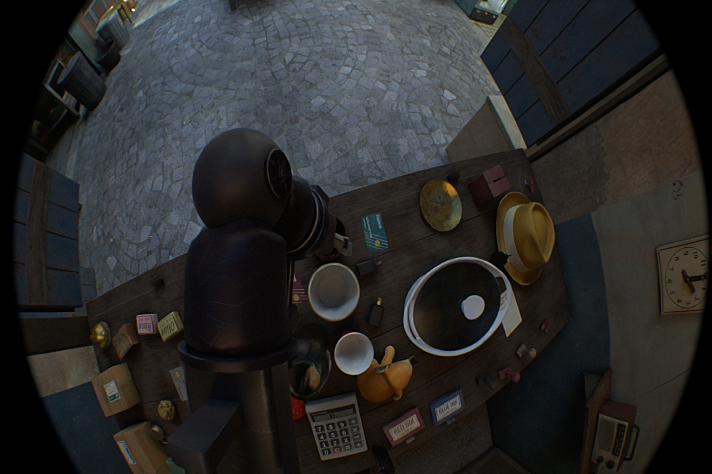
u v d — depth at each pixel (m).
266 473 0.091
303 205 0.166
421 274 0.577
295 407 0.430
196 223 1.296
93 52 0.957
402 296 0.560
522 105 0.664
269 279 0.120
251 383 0.101
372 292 0.551
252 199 0.120
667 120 0.155
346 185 1.494
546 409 0.794
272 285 0.122
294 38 1.647
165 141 1.326
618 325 0.423
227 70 1.500
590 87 0.367
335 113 1.566
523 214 0.567
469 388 0.549
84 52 0.796
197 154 1.359
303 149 1.488
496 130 1.111
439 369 0.545
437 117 1.711
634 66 0.194
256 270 0.113
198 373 0.096
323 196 0.248
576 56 0.366
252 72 1.528
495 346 0.580
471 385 0.551
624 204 0.369
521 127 0.708
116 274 1.106
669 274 0.222
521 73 0.607
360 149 1.548
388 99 1.662
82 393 0.560
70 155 1.065
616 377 0.408
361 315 0.538
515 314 0.605
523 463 0.957
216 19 1.585
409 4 2.005
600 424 0.369
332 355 0.514
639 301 0.339
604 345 0.481
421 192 0.597
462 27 2.089
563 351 0.696
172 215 1.268
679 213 0.178
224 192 0.111
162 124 1.338
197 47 1.496
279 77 1.553
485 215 0.638
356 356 0.484
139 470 0.270
